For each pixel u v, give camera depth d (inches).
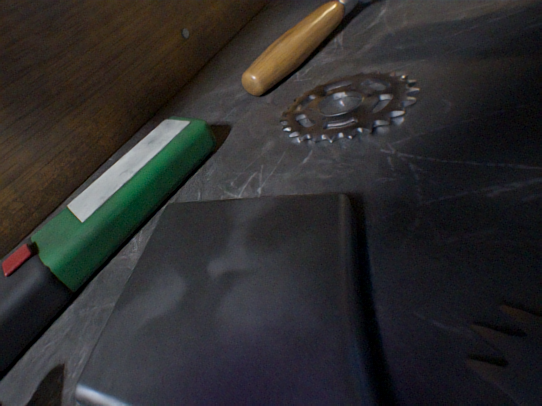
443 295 4.19
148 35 13.78
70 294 7.05
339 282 4.11
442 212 4.89
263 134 8.64
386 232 4.96
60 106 11.38
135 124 13.55
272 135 8.40
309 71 10.19
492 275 4.23
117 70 12.85
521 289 4.11
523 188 4.86
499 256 4.34
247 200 6.04
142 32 13.57
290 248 4.79
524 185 4.89
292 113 8.45
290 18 15.31
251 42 15.47
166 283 5.44
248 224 5.55
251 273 4.78
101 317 6.41
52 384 5.88
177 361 4.33
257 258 4.93
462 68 7.09
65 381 5.77
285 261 4.66
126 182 7.83
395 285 4.40
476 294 4.13
